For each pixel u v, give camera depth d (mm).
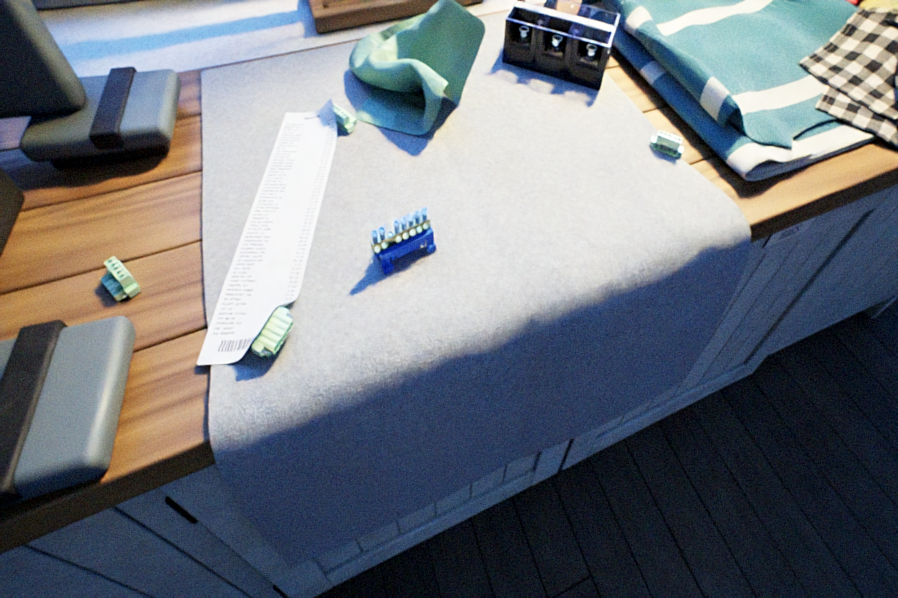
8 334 354
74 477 275
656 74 547
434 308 366
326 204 434
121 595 474
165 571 480
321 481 365
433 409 370
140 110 454
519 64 570
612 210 436
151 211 428
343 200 437
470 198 442
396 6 629
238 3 652
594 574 785
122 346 319
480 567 787
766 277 611
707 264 428
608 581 780
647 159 482
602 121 517
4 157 460
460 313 365
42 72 419
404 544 689
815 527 838
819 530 836
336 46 589
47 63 417
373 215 427
